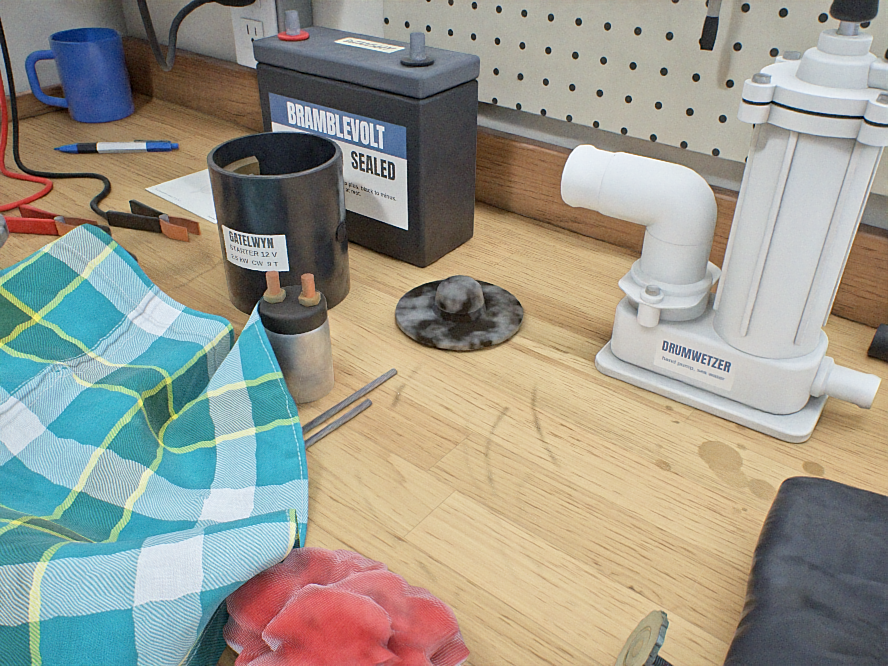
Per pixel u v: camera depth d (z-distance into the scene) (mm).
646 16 574
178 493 415
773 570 349
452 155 622
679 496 428
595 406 494
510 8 642
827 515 366
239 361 458
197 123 957
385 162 615
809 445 464
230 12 900
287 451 431
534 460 452
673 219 464
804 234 416
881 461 453
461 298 554
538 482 437
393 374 519
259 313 489
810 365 456
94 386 438
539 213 719
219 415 451
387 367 529
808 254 422
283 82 646
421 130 581
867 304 567
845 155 391
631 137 649
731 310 464
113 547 312
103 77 928
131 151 870
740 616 344
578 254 669
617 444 464
